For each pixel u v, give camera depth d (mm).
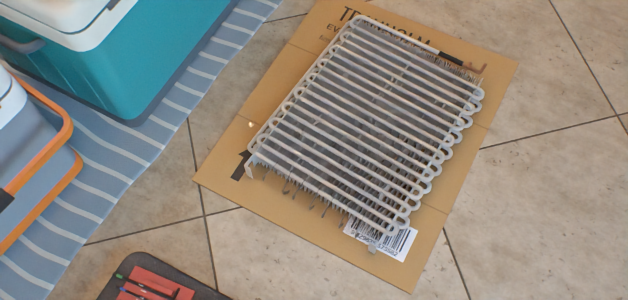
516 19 1320
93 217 1105
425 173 1134
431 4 1346
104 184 1138
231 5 1303
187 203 1121
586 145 1166
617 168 1140
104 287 1022
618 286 1032
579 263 1052
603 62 1260
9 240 1051
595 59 1264
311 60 1266
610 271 1044
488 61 1257
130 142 1183
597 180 1129
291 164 1104
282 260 1065
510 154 1159
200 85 1244
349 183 1079
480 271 1049
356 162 1100
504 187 1126
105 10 917
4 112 879
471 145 1161
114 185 1136
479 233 1083
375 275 1041
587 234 1078
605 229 1082
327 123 1142
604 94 1224
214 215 1109
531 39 1293
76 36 896
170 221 1105
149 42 1072
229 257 1069
